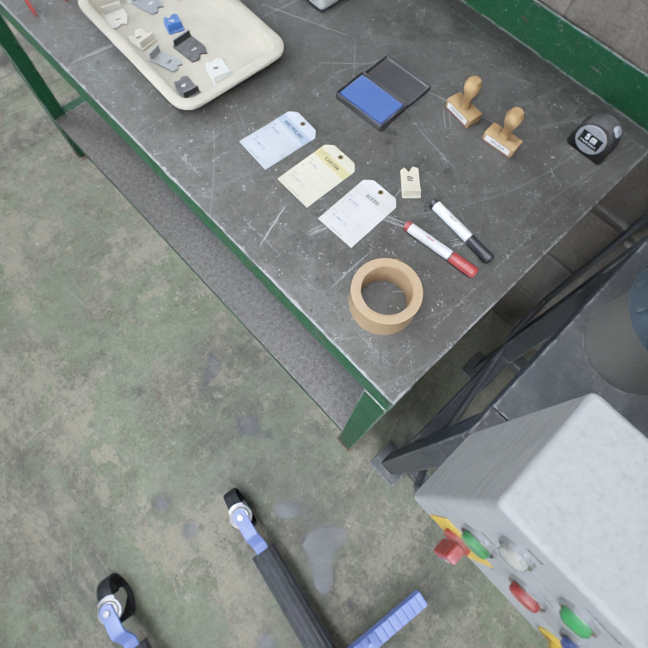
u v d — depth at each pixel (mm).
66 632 1274
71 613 1290
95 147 1588
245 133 811
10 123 1862
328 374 1338
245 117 824
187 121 817
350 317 698
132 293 1625
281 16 912
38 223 1709
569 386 651
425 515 1403
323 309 702
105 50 869
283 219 754
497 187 787
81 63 856
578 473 302
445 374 1557
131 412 1484
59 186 1767
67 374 1520
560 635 392
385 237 748
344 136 815
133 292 1626
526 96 859
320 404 1307
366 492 1421
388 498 1417
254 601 1313
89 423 1468
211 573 1334
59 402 1488
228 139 806
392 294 713
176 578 1327
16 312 1588
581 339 676
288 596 1209
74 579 1319
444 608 1320
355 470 1442
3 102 1898
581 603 297
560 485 299
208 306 1616
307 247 737
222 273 1438
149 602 1305
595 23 800
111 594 1203
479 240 751
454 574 1351
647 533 291
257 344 1574
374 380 666
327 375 1337
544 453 307
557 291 1262
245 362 1551
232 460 1442
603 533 290
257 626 1292
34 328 1571
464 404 1244
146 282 1641
